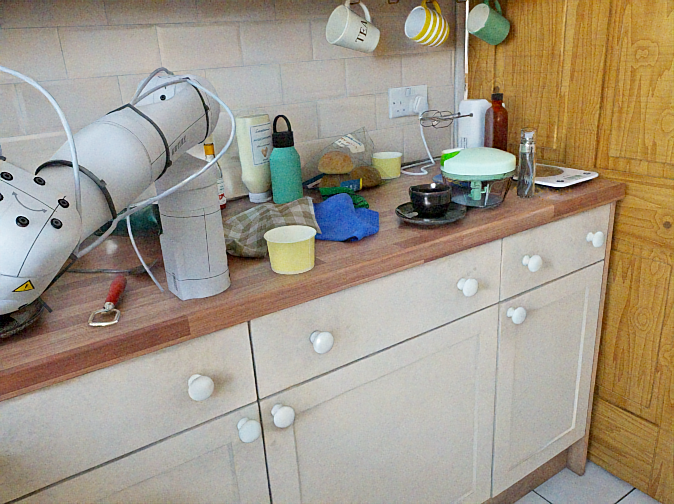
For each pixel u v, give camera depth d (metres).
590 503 1.622
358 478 1.168
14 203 0.425
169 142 0.681
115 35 1.214
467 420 1.328
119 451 0.846
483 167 1.194
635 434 1.614
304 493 1.092
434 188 1.222
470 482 1.403
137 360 0.825
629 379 1.593
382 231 1.149
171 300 0.886
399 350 1.129
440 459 1.309
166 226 0.857
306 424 1.049
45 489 0.799
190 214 0.840
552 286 1.367
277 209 1.194
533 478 1.662
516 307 1.305
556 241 1.332
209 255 0.872
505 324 1.298
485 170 1.196
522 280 1.297
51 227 0.438
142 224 1.118
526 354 1.389
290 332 0.966
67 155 0.573
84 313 0.859
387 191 1.456
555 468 1.722
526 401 1.444
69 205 0.467
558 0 1.498
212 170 0.854
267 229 1.094
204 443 0.927
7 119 1.144
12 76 1.130
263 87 1.433
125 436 0.845
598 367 1.669
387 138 1.694
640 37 1.348
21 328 0.787
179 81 0.751
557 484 1.698
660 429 1.544
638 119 1.398
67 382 0.776
